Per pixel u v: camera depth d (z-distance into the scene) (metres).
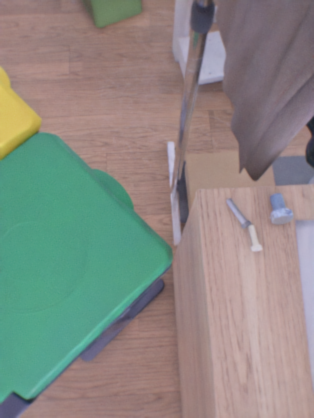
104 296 0.598
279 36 0.497
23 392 0.562
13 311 0.586
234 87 0.752
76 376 1.308
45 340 0.577
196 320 0.653
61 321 0.584
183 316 0.950
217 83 1.663
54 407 1.279
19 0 1.782
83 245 0.616
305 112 0.445
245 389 0.484
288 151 1.571
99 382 1.303
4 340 0.577
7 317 0.584
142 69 1.679
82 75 1.665
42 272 0.601
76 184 0.651
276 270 0.530
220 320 0.509
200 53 0.638
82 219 0.629
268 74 0.557
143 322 1.364
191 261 0.689
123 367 1.319
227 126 1.601
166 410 1.281
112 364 1.321
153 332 1.354
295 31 0.456
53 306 0.588
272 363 0.494
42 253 0.609
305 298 0.518
